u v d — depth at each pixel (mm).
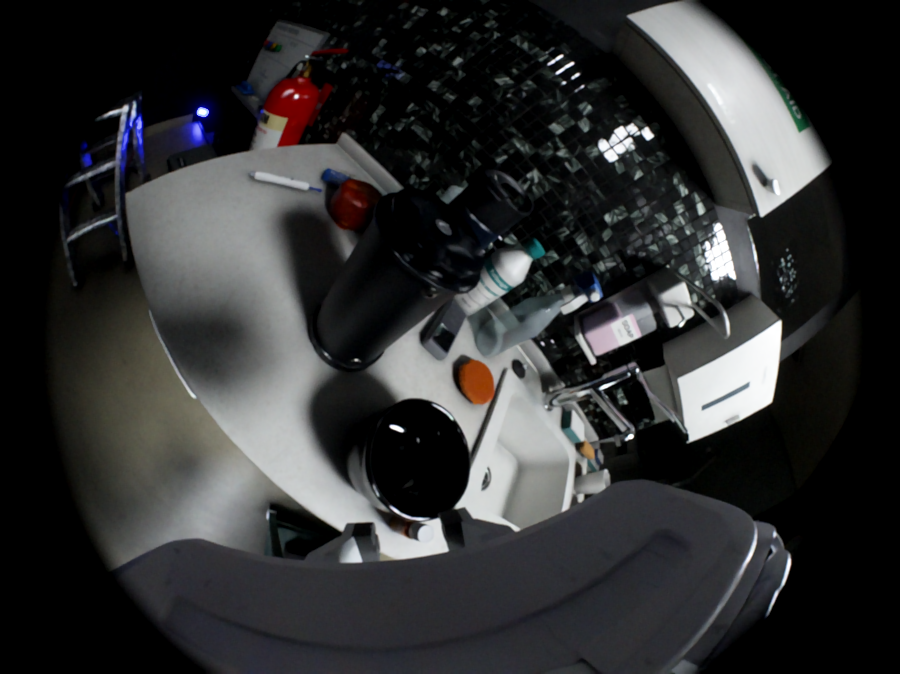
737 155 90
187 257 161
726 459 1234
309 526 685
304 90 277
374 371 305
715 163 151
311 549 506
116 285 298
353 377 281
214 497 469
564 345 557
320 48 250
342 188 318
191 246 166
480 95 303
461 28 197
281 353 228
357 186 336
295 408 216
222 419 155
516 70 245
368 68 299
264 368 207
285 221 284
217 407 155
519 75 251
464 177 424
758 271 213
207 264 182
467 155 393
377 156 450
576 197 365
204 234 183
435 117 359
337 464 221
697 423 362
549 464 572
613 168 301
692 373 320
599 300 460
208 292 179
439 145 396
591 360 451
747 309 247
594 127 268
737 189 135
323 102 374
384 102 357
